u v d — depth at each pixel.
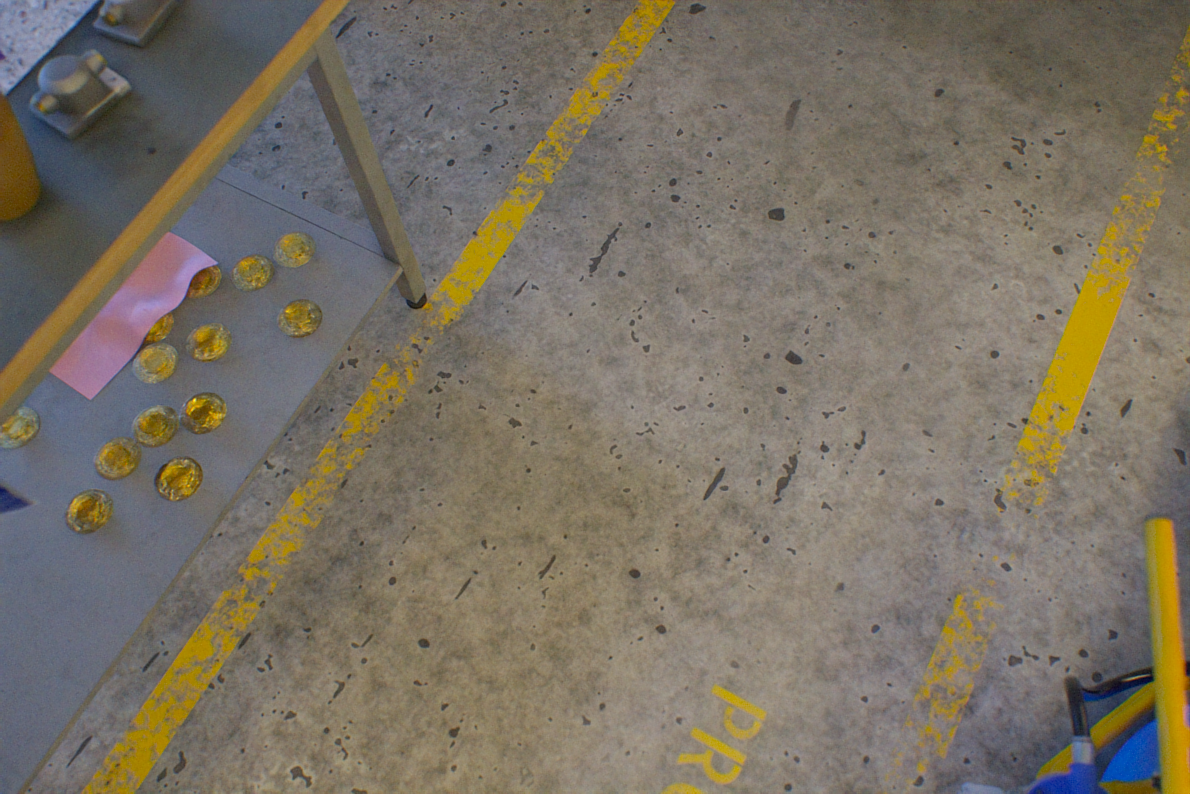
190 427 1.798
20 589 1.684
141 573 1.689
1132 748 1.527
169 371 1.846
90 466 1.773
